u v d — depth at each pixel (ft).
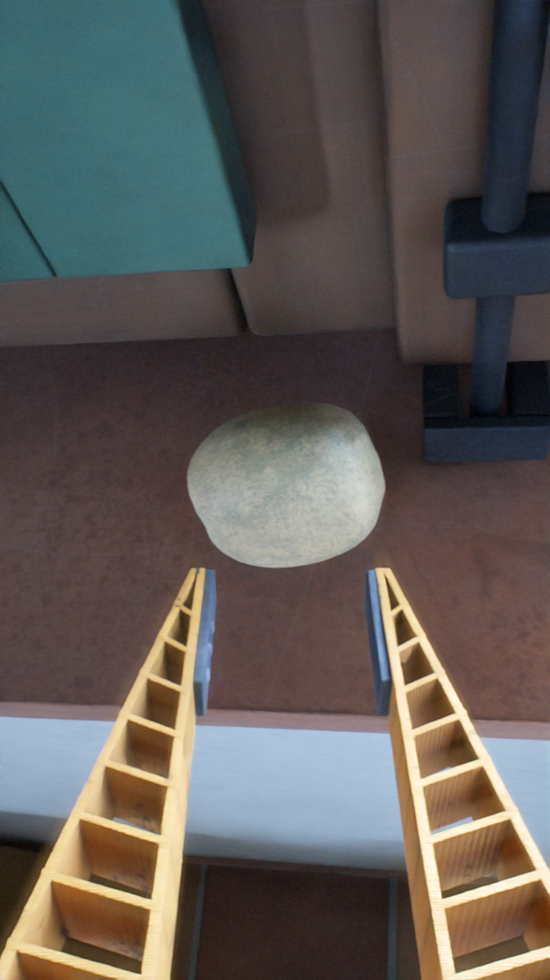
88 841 0.412
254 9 0.459
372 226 0.598
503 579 0.705
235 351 0.871
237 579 0.747
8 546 0.804
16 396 0.892
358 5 0.452
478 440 0.680
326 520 0.634
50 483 0.831
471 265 0.512
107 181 0.509
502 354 0.609
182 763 0.439
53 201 0.527
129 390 0.870
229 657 0.714
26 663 0.743
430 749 0.463
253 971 3.391
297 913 3.464
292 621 0.719
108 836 0.403
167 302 0.694
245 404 0.836
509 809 0.409
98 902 0.374
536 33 0.386
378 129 0.523
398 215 0.536
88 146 0.486
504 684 0.664
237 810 1.571
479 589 0.705
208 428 0.830
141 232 0.546
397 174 0.506
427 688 0.486
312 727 0.720
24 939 0.354
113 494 0.812
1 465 0.852
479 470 0.757
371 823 1.587
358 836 1.869
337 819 1.571
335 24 0.463
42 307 0.712
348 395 0.820
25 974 0.359
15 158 0.498
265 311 0.693
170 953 0.391
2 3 0.410
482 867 0.424
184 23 0.416
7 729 0.885
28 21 0.418
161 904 0.365
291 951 3.402
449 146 0.484
